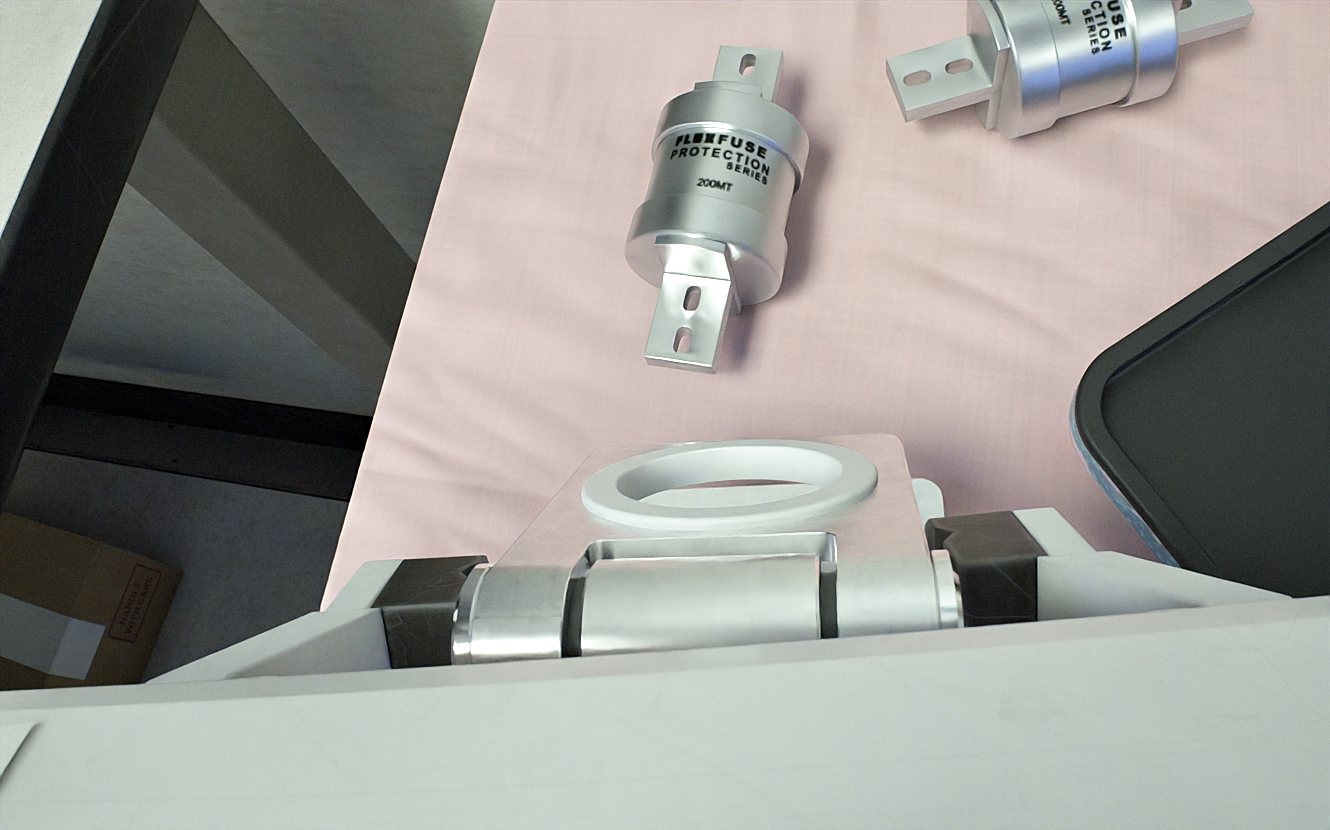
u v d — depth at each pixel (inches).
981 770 2.32
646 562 4.33
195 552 39.41
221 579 38.84
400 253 21.67
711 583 4.13
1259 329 7.29
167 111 14.58
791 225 8.35
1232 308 7.38
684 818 2.27
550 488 7.99
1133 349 7.05
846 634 3.92
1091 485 7.27
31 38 10.78
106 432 51.35
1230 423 7.12
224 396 46.01
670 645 4.03
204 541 39.49
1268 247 7.10
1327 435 6.97
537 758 2.54
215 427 50.17
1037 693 2.59
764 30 9.02
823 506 4.73
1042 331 7.69
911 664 2.79
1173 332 7.07
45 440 51.89
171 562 39.46
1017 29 7.27
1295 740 2.28
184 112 14.92
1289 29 8.13
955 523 4.74
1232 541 6.87
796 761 2.43
